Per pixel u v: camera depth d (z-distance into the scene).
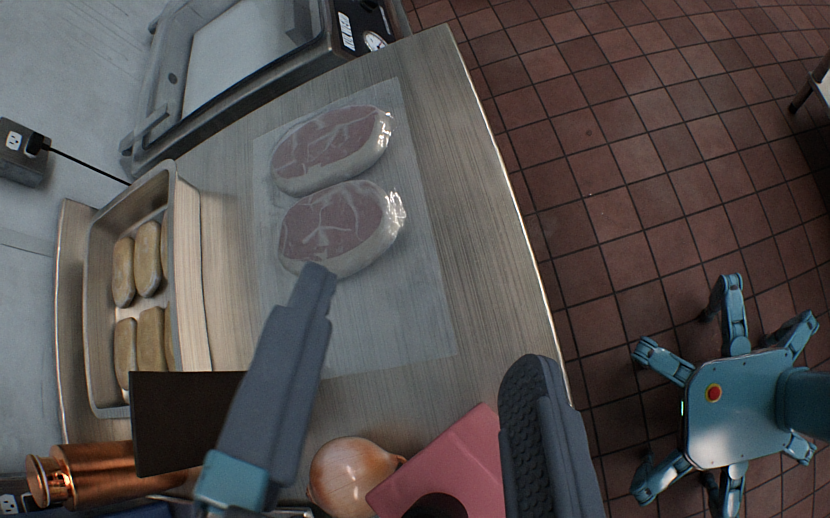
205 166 0.512
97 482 0.291
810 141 0.930
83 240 0.541
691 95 1.130
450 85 0.407
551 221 1.229
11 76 0.400
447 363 0.352
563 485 0.097
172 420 0.278
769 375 0.700
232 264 0.457
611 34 1.270
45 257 0.473
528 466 0.116
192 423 0.298
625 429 1.030
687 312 1.033
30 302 0.427
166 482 0.388
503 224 0.360
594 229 1.179
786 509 0.739
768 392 0.691
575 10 1.337
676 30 1.181
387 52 0.445
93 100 0.615
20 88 0.426
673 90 1.157
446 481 0.208
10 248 0.404
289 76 0.563
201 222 0.491
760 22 1.046
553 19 1.360
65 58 0.533
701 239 1.054
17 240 0.419
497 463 0.226
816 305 0.856
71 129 0.556
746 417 0.702
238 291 0.446
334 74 0.464
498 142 1.337
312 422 0.383
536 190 1.264
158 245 0.498
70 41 0.542
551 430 0.113
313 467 0.300
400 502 0.214
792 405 0.602
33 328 0.422
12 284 0.399
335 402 0.380
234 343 0.434
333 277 0.119
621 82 1.228
